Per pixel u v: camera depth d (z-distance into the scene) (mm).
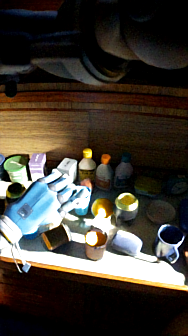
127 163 798
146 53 138
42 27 176
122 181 864
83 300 889
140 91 646
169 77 761
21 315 1465
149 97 648
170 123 721
